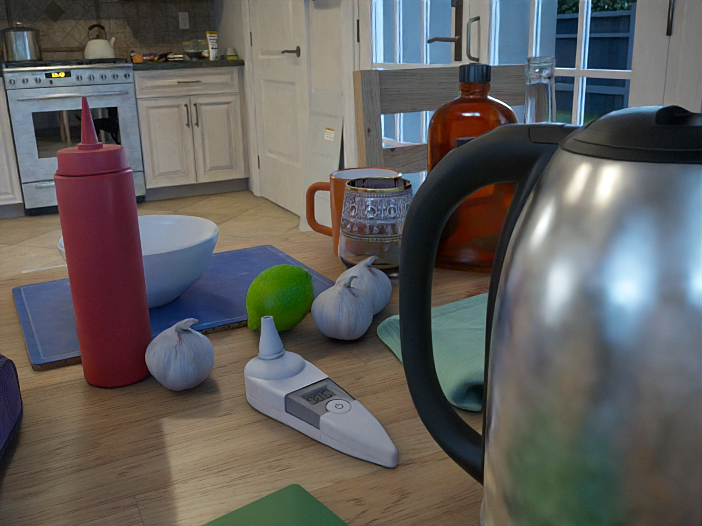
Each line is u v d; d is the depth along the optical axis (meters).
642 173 0.236
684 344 0.228
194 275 0.635
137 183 4.585
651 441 0.238
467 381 0.454
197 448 0.428
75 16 4.728
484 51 2.375
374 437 0.408
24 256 3.546
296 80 3.906
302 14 3.646
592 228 0.242
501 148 0.300
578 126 0.284
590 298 0.241
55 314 0.635
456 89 1.280
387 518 0.361
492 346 0.297
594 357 0.241
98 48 4.576
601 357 0.240
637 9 1.789
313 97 3.710
